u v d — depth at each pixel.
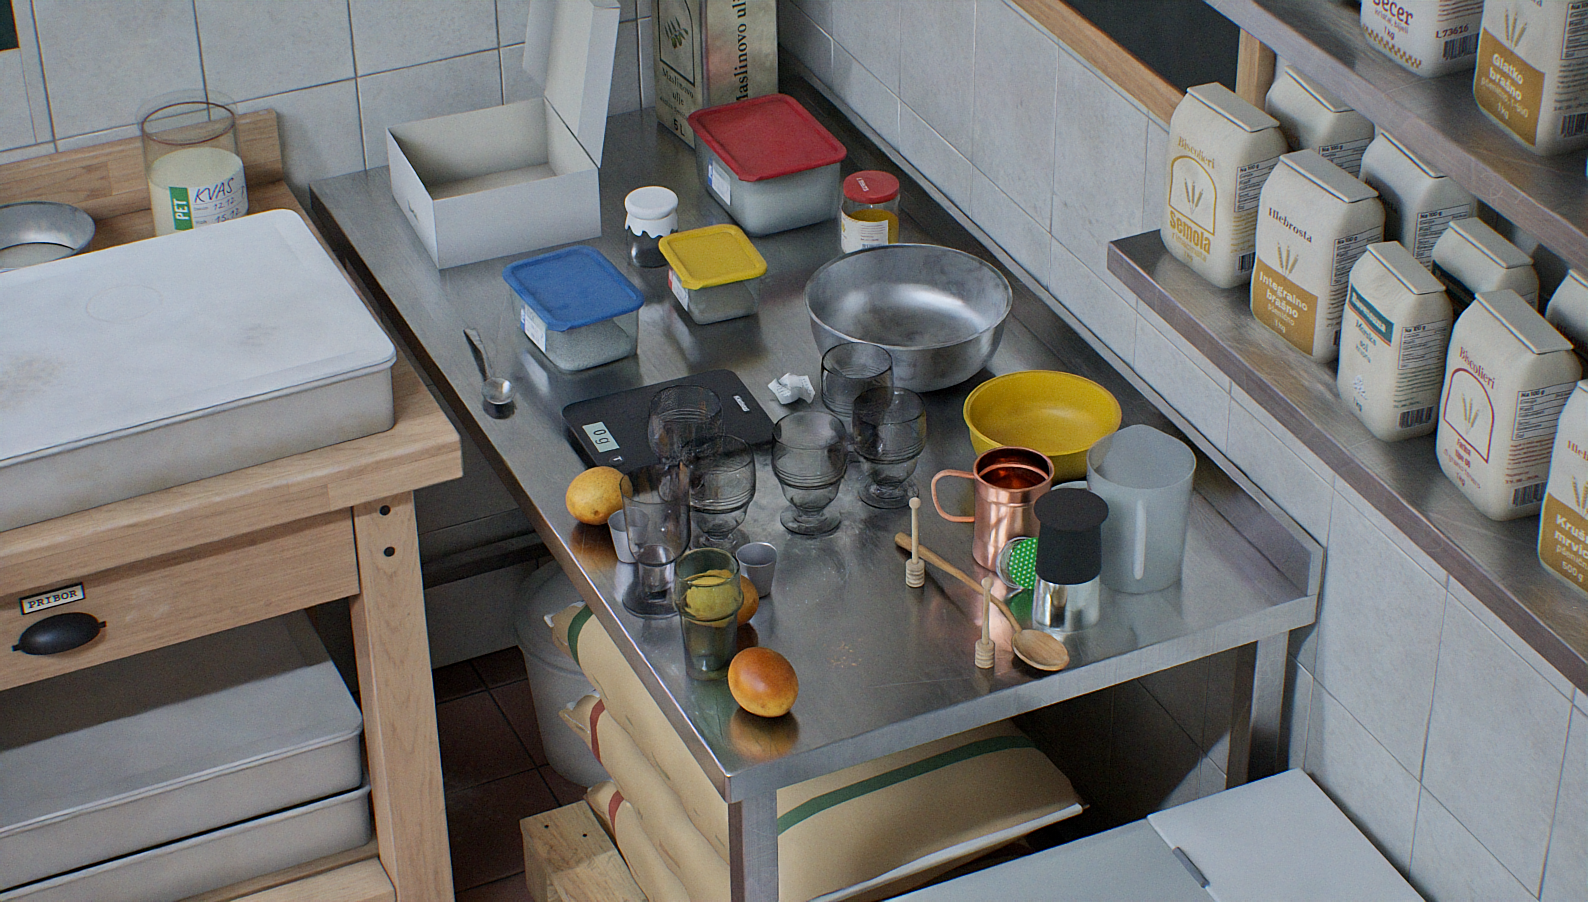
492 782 4.333
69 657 3.446
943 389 3.568
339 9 3.929
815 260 3.830
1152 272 2.803
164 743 3.783
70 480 3.311
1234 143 2.698
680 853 3.643
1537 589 2.376
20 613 3.388
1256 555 3.275
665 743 3.568
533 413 3.535
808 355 3.636
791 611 3.200
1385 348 2.511
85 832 3.713
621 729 3.805
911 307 3.691
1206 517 3.337
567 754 4.290
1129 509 3.352
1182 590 3.223
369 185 4.015
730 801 2.993
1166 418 3.404
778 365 3.618
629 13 4.121
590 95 3.772
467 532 4.453
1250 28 2.519
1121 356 3.519
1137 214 3.394
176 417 3.321
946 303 3.681
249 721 3.819
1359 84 2.388
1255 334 2.707
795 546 3.301
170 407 3.325
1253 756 3.335
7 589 3.302
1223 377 3.304
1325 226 2.588
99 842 3.731
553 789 4.319
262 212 3.915
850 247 3.786
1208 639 3.175
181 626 3.491
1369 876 3.155
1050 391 3.479
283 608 3.541
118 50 3.825
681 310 3.730
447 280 3.800
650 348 3.655
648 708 3.608
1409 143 2.344
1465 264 2.543
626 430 3.469
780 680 3.019
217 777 3.756
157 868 3.788
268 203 3.935
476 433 3.534
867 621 3.184
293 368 3.390
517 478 3.421
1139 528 3.321
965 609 3.199
